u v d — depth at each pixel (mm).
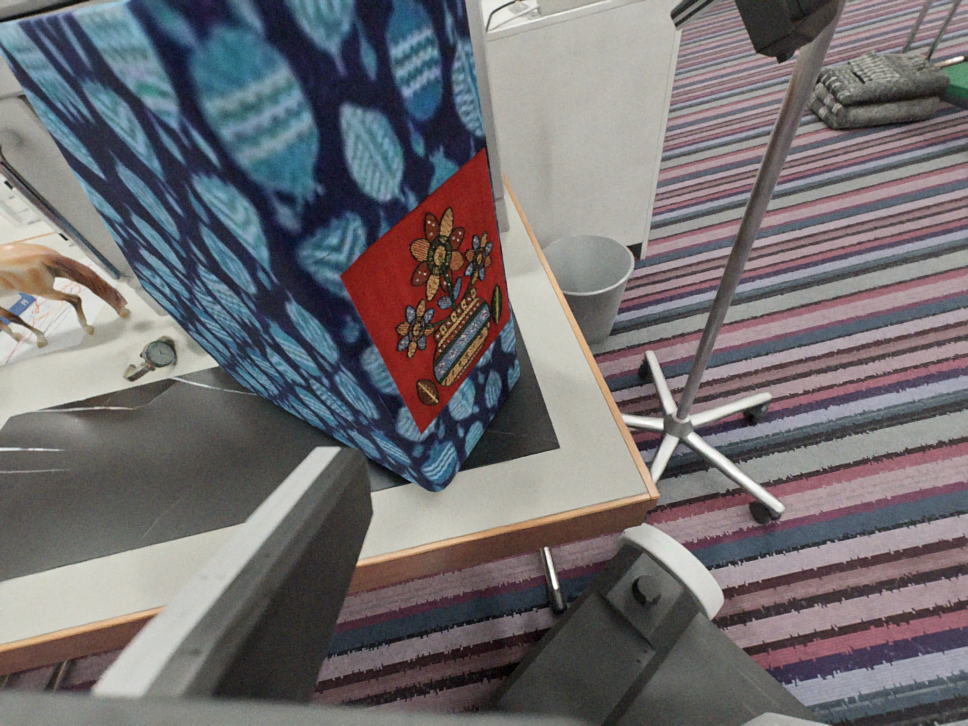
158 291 327
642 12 1024
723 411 1027
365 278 187
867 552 872
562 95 1129
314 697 876
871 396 1086
